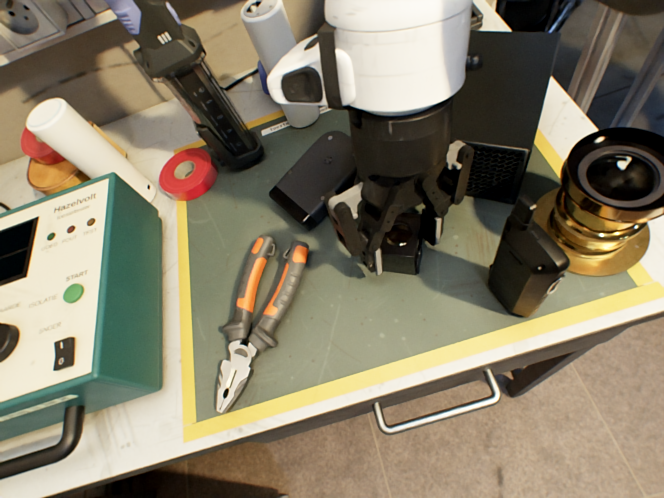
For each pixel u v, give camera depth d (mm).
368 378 361
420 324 374
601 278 355
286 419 361
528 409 1050
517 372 963
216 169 535
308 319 403
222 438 367
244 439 370
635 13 167
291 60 253
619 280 350
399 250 368
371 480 1057
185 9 544
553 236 375
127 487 1076
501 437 1034
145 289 414
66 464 391
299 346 392
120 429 395
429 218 373
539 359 455
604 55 709
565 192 315
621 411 1000
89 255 381
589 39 703
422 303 383
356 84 232
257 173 519
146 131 621
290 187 456
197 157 533
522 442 1018
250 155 505
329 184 439
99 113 644
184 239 494
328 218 457
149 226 463
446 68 222
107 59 575
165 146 592
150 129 621
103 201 414
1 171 664
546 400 1050
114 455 383
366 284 406
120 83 610
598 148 322
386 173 277
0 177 656
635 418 986
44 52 547
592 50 718
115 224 401
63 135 418
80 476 382
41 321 356
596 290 351
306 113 517
